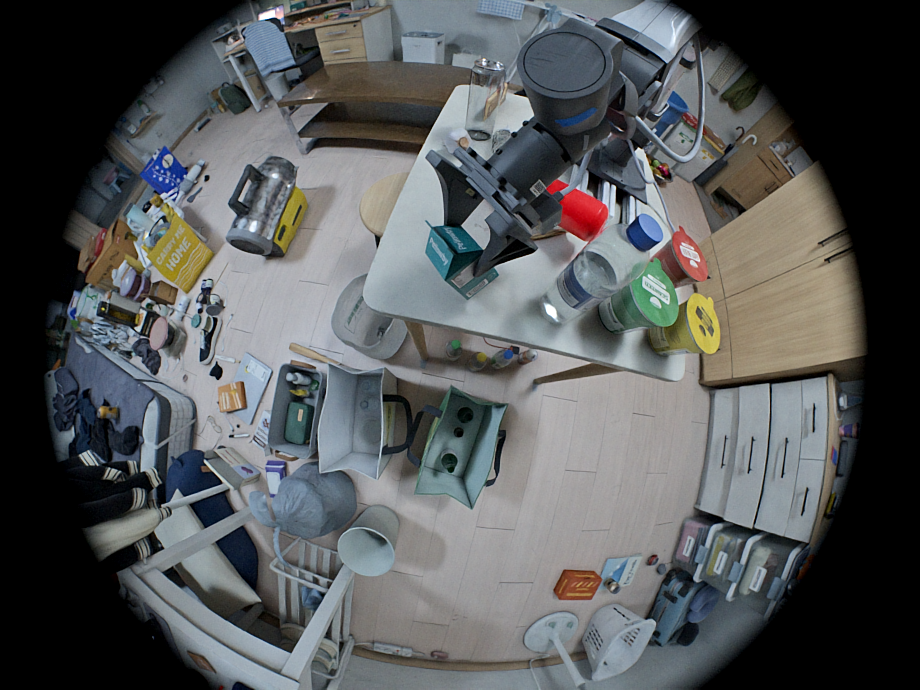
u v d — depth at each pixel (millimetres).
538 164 162
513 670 725
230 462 810
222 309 1030
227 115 1380
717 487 892
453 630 828
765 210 628
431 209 389
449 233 259
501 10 689
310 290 1084
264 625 655
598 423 1072
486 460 815
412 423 904
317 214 1165
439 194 396
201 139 1300
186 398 891
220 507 773
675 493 1029
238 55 834
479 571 909
